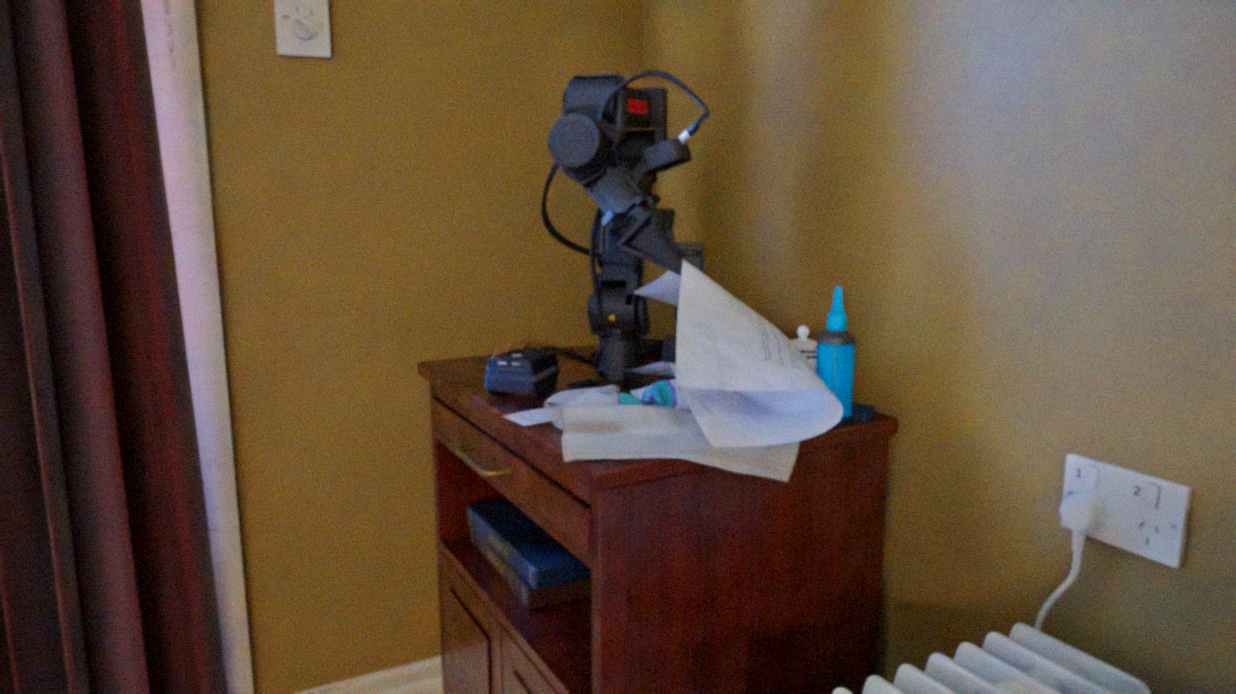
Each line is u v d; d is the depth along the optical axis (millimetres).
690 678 959
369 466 1405
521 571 1190
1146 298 788
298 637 1394
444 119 1373
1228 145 718
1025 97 877
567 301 1528
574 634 1104
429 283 1404
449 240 1408
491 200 1432
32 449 1099
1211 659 766
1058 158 851
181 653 1233
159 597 1219
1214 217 732
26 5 1019
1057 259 862
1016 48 881
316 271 1317
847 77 1092
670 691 948
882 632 1125
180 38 1165
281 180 1272
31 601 1092
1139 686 761
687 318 981
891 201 1046
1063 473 877
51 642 1132
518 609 1169
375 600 1446
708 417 953
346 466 1387
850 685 1087
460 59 1370
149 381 1147
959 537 1001
